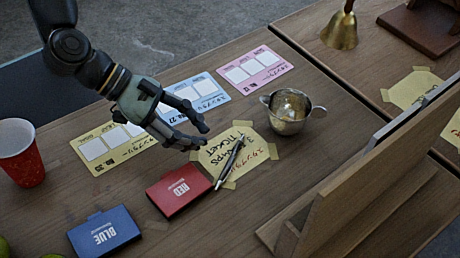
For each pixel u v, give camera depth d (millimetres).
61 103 1416
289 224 567
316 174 760
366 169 508
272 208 711
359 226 685
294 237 565
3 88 1446
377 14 1081
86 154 760
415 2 1050
